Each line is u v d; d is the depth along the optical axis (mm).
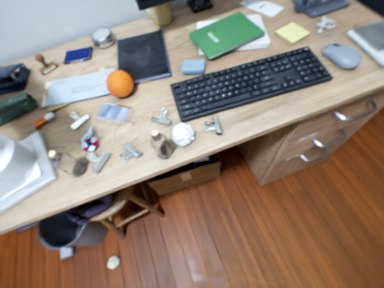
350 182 1148
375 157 1199
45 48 820
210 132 536
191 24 773
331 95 549
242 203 1162
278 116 536
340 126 777
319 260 991
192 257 1061
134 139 553
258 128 526
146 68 670
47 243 933
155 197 1236
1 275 1121
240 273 1004
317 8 716
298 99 554
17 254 1166
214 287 989
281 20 725
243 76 587
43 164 529
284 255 1019
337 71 586
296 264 995
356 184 1139
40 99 671
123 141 554
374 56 583
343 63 568
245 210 1142
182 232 1125
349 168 1186
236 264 1024
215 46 658
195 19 786
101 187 497
